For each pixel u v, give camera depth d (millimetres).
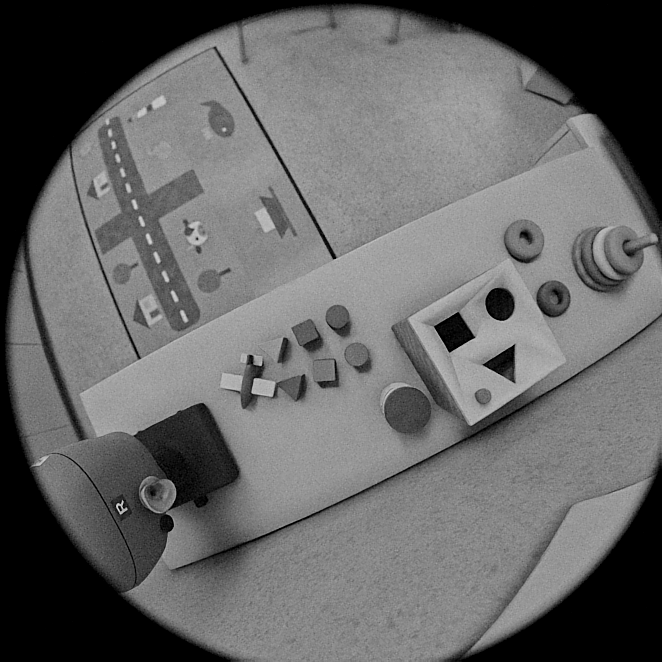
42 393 1060
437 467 436
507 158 1277
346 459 468
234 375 452
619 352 462
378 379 472
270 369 472
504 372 416
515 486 308
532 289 476
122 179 1270
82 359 1251
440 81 1288
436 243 478
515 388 344
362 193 1271
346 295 476
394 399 401
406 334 396
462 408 343
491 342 345
